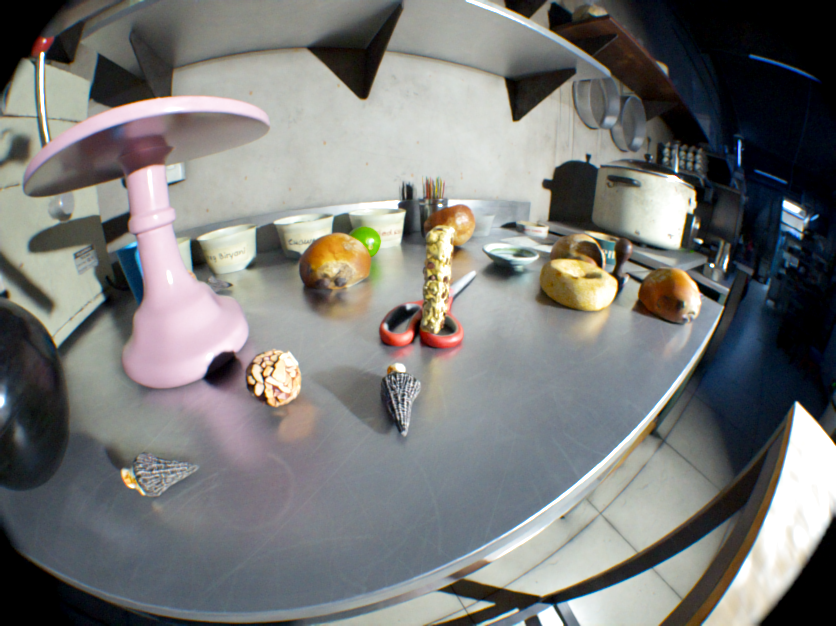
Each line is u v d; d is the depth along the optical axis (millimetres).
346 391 186
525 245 574
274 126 444
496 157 676
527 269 427
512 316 285
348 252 343
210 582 60
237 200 479
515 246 476
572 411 164
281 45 347
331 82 444
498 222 756
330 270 326
